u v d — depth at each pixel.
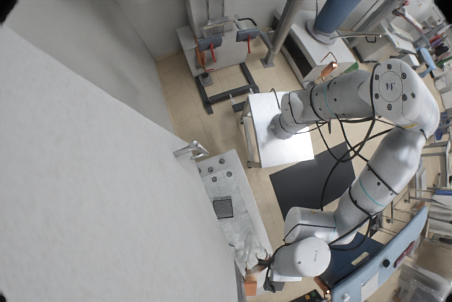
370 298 1.369
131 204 0.094
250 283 0.671
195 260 0.155
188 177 0.285
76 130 0.061
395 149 0.173
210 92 1.459
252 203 0.712
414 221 0.537
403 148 0.160
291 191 1.426
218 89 1.461
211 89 1.460
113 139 0.098
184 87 1.459
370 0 0.689
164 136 0.229
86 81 0.073
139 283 0.063
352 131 1.462
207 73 1.340
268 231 1.419
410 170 0.148
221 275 0.215
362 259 0.742
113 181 0.084
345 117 0.295
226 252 0.334
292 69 1.478
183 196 0.215
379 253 0.555
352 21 1.260
